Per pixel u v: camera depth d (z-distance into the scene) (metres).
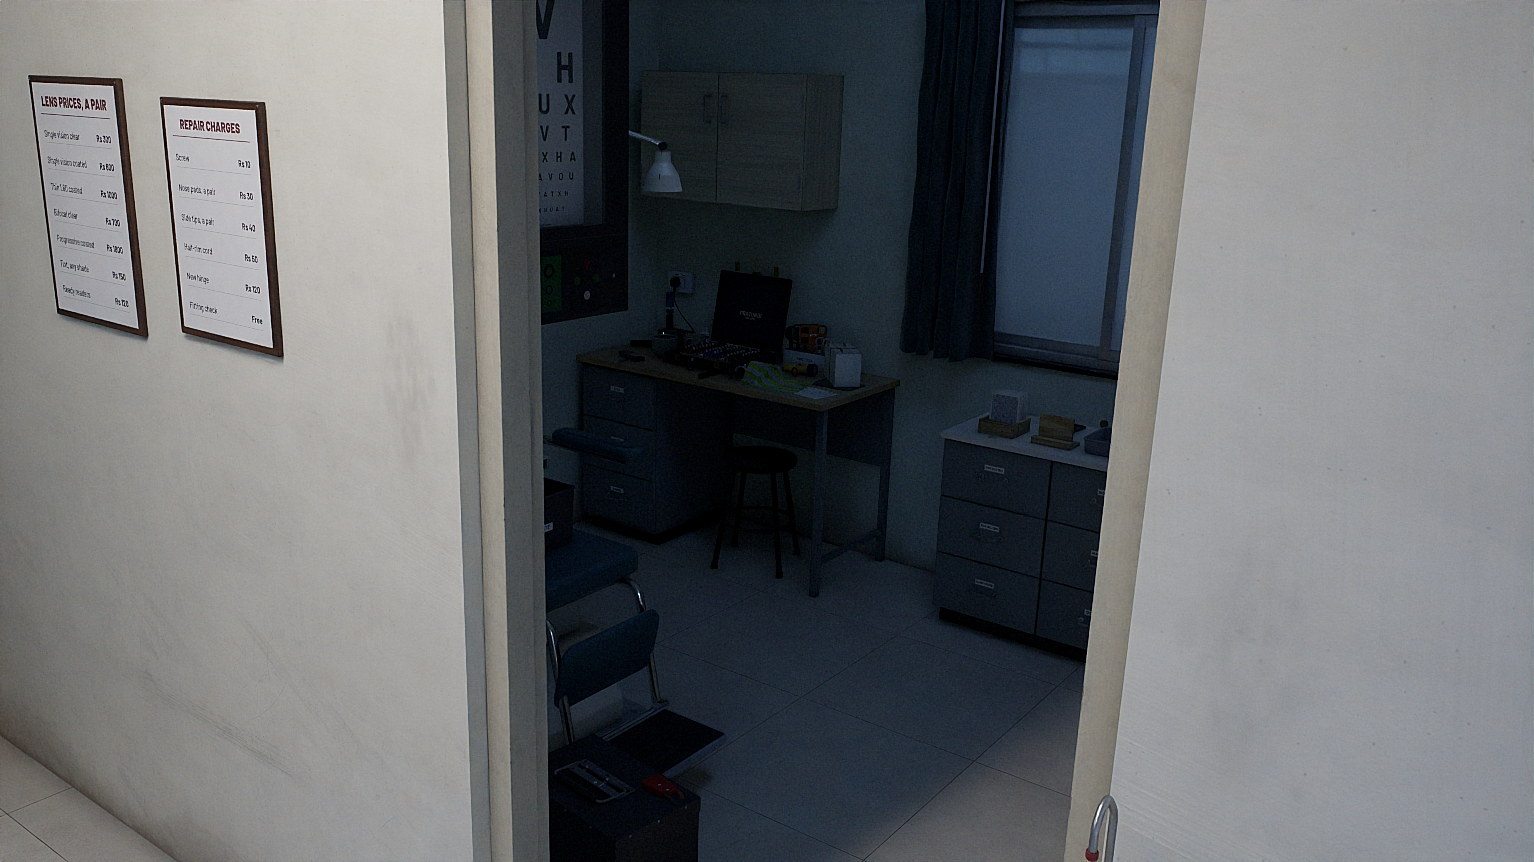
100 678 2.963
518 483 2.018
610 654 3.267
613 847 2.651
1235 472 1.244
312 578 2.312
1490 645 1.136
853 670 4.003
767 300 5.006
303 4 1.990
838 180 4.753
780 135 4.557
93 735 3.053
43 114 2.554
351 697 2.313
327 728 2.386
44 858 2.902
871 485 4.952
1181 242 1.231
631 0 4.973
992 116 4.284
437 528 2.052
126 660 2.858
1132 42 4.036
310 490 2.257
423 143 1.882
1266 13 1.143
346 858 2.440
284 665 2.436
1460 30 1.055
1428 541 1.150
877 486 4.935
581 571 3.311
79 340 2.683
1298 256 1.168
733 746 3.509
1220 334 1.226
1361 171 1.122
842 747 3.525
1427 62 1.074
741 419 5.239
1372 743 1.216
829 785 3.327
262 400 2.294
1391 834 1.222
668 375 4.734
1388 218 1.116
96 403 2.694
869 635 4.269
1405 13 1.077
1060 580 4.044
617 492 5.062
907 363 4.740
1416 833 1.208
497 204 1.872
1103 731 1.434
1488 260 1.076
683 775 3.351
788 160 4.558
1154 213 1.281
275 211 2.149
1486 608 1.131
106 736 3.008
